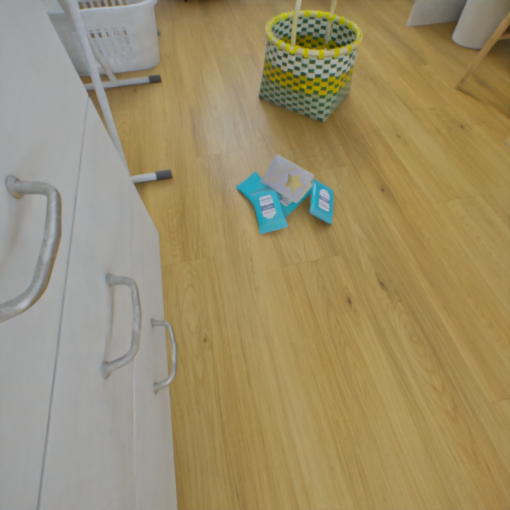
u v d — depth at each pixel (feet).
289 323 2.559
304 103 3.900
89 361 1.074
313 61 3.445
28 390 0.750
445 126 3.983
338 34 3.968
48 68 1.206
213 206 3.250
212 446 2.092
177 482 1.986
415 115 4.111
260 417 2.186
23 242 0.842
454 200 3.293
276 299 2.675
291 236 3.039
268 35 3.564
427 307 2.634
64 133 1.235
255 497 1.945
